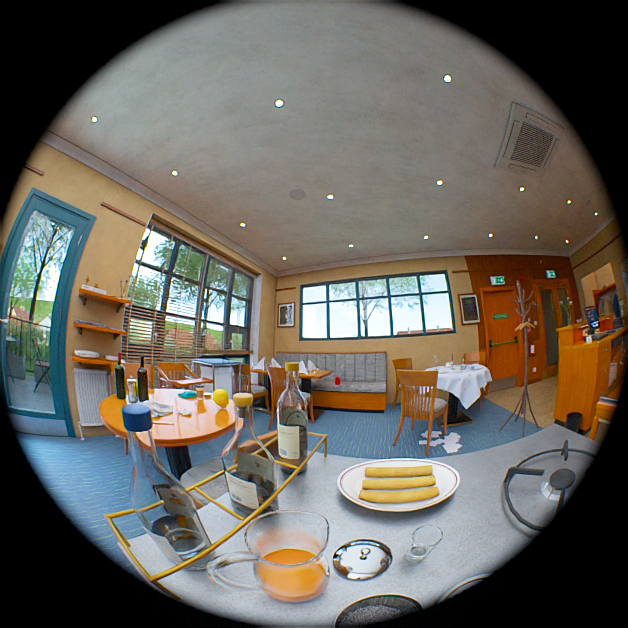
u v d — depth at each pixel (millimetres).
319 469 378
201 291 2683
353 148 1374
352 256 3748
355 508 222
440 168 1379
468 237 2534
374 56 399
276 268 4373
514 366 2247
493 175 1141
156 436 480
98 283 1113
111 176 970
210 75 485
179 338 2254
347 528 169
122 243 1357
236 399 259
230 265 3350
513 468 127
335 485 307
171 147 1072
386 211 2303
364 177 1748
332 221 2629
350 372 3448
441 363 2903
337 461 414
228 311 3356
